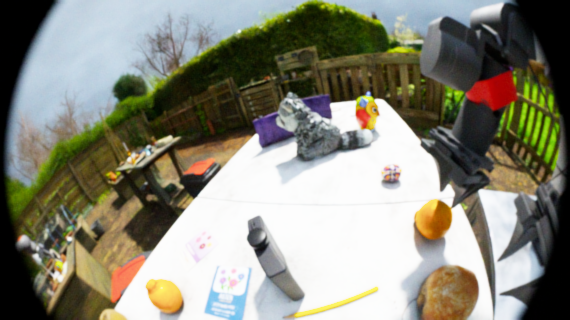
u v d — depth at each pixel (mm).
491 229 171
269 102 3577
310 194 406
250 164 629
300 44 3834
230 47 4331
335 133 509
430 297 111
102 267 905
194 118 4382
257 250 171
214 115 4347
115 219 1959
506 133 899
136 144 4982
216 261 296
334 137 511
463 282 86
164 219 1662
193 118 4389
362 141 510
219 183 569
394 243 232
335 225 309
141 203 2196
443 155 129
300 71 4356
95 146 3316
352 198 355
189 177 1342
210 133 4642
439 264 161
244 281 247
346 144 518
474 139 100
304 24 3578
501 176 701
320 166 496
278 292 221
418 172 347
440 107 1595
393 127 583
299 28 3613
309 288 216
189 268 284
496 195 217
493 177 761
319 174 465
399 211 282
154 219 1715
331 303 185
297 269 251
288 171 520
